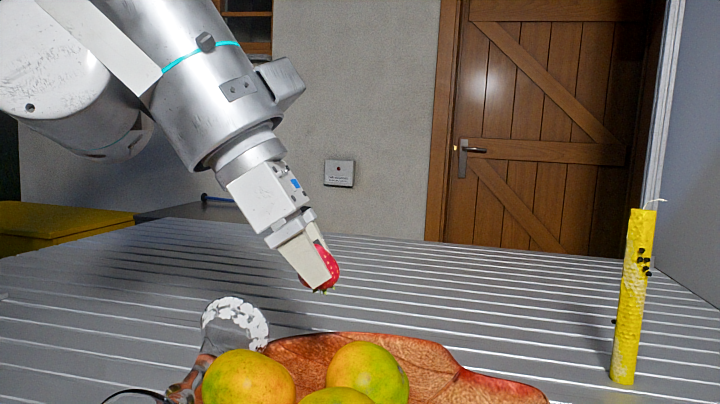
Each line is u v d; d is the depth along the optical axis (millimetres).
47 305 700
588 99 2487
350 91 2271
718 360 630
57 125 381
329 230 2376
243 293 799
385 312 750
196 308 718
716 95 907
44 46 361
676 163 1053
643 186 1152
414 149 2239
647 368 596
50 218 2169
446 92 2162
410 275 951
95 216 2270
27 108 360
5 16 358
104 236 1148
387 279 916
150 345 589
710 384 568
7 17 358
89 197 2654
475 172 2639
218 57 393
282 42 2314
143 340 607
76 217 2223
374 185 2300
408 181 2263
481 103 2603
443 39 2138
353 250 1136
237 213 2128
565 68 2493
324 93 2299
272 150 412
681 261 993
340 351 425
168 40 381
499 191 2624
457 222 2707
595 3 2413
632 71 2428
